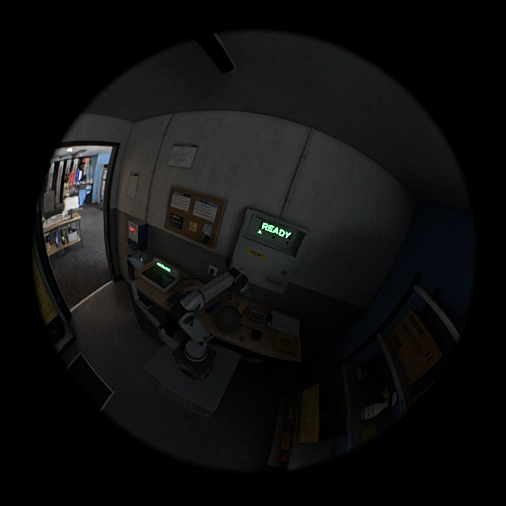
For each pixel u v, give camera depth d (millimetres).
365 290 1106
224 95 581
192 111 837
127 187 1210
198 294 420
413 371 193
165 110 763
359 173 815
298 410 682
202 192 1098
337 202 934
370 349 820
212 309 1077
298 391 888
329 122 598
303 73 257
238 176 1009
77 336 553
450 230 317
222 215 1111
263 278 1053
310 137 789
